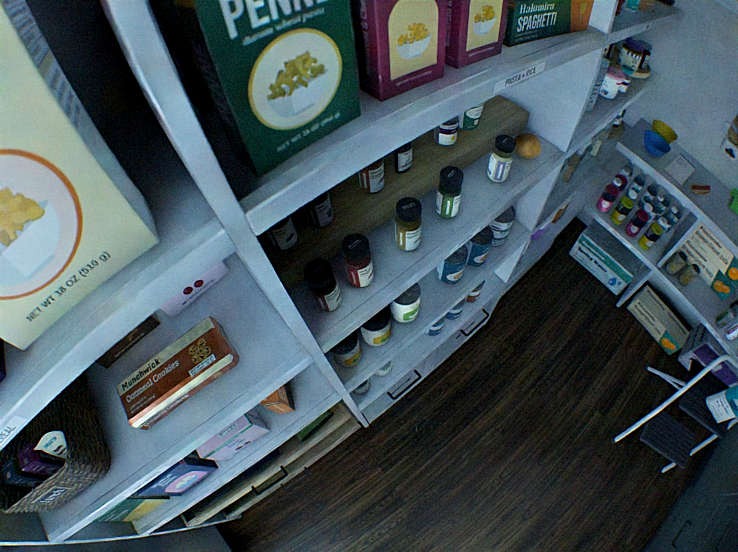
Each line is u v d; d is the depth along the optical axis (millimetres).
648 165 1128
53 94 144
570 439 1431
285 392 822
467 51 379
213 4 174
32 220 184
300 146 323
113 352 571
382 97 356
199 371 521
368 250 560
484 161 779
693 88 963
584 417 1474
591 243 1726
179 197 313
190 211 302
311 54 259
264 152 297
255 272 357
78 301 260
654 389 1482
